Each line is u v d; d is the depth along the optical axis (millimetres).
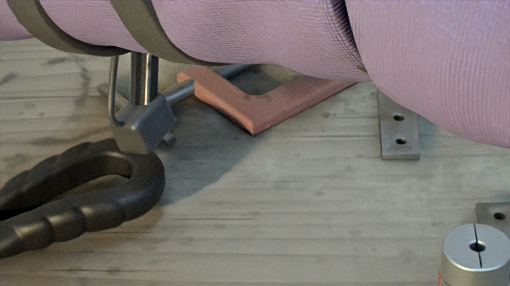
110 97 567
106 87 693
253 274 587
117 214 589
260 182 639
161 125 585
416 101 299
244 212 621
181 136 670
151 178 600
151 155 614
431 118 303
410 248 599
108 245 604
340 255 596
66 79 713
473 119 288
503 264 528
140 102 583
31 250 593
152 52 373
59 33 394
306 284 581
